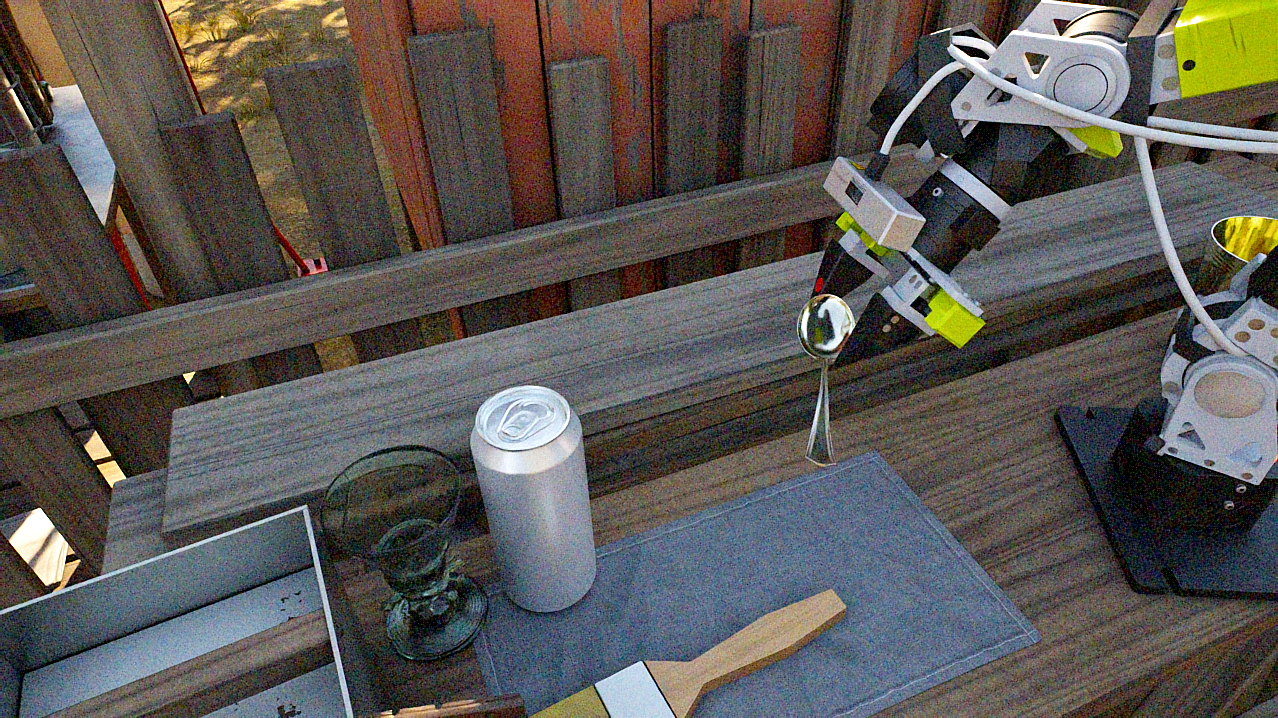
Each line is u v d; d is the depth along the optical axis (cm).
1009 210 54.1
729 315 72.5
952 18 97.9
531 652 52.2
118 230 164.5
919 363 74.9
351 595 56.1
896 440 66.5
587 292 100.7
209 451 60.6
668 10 86.6
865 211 52.7
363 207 83.1
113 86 71.3
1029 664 50.9
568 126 86.7
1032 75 47.5
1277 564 55.1
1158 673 50.5
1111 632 52.5
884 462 64.5
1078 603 54.2
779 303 73.8
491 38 81.2
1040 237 81.6
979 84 49.1
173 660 42.1
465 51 78.0
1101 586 55.2
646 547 58.5
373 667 50.6
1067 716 48.4
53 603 40.3
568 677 50.8
